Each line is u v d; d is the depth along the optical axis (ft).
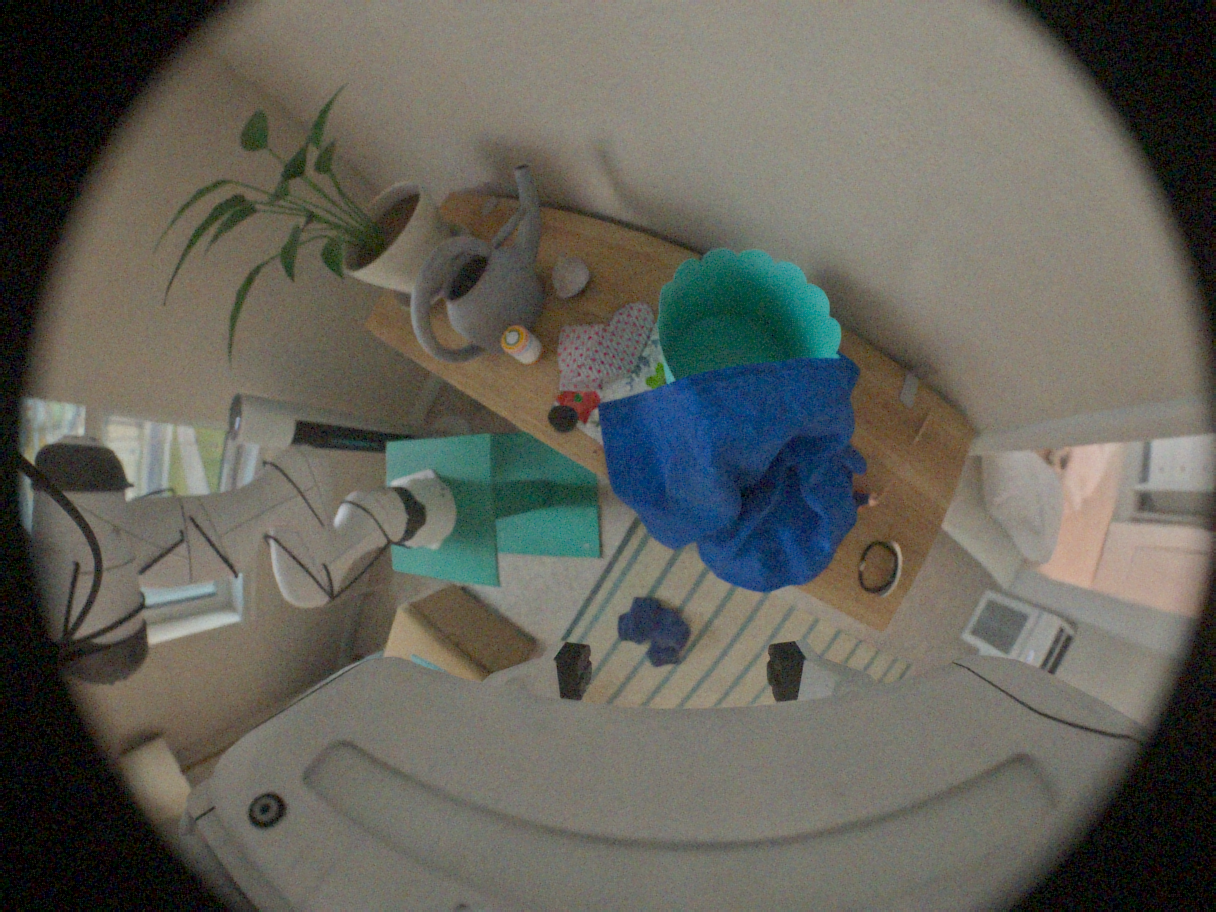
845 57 0.297
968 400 1.042
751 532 1.229
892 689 0.170
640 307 1.363
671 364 1.326
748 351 1.287
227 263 1.206
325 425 2.320
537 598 4.126
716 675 3.641
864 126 0.441
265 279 1.608
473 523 2.169
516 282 1.209
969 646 2.897
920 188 0.490
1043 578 2.142
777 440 0.901
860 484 1.188
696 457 0.985
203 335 1.268
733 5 0.289
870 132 0.446
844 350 1.227
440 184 1.733
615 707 0.218
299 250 1.767
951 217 0.489
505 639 3.678
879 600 1.132
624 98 0.712
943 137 0.320
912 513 1.129
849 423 0.896
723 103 0.600
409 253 1.174
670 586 3.826
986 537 2.678
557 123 0.922
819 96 0.435
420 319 1.000
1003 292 0.526
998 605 2.614
